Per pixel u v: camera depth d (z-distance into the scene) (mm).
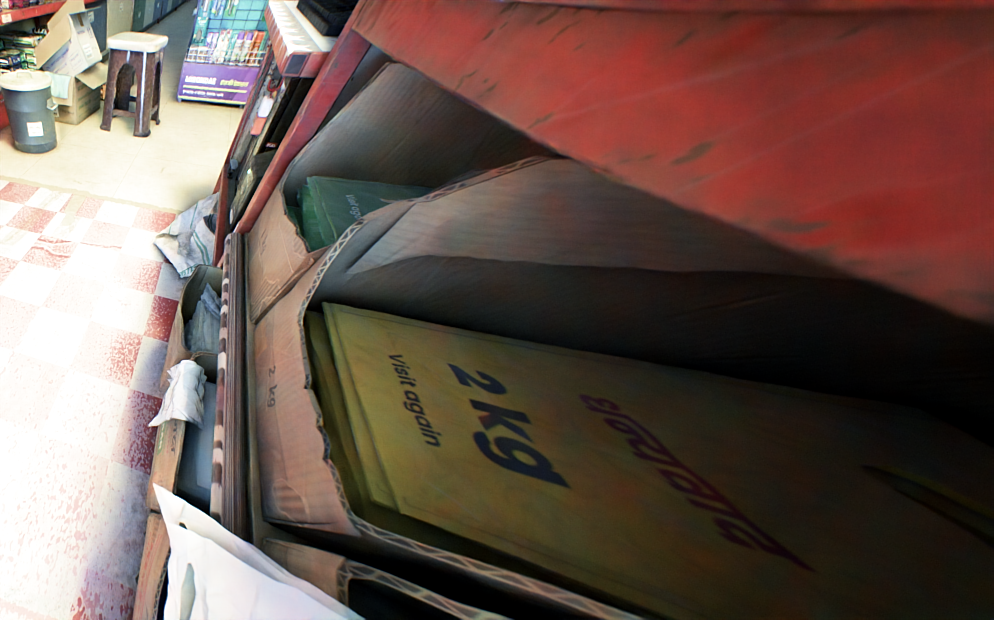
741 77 85
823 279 198
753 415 215
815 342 220
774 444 205
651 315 229
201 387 408
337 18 427
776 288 204
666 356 246
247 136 1088
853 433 212
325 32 432
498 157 340
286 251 312
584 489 182
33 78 1556
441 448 191
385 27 239
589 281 221
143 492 629
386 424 199
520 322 256
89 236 1232
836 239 70
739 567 166
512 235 203
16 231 1243
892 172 69
